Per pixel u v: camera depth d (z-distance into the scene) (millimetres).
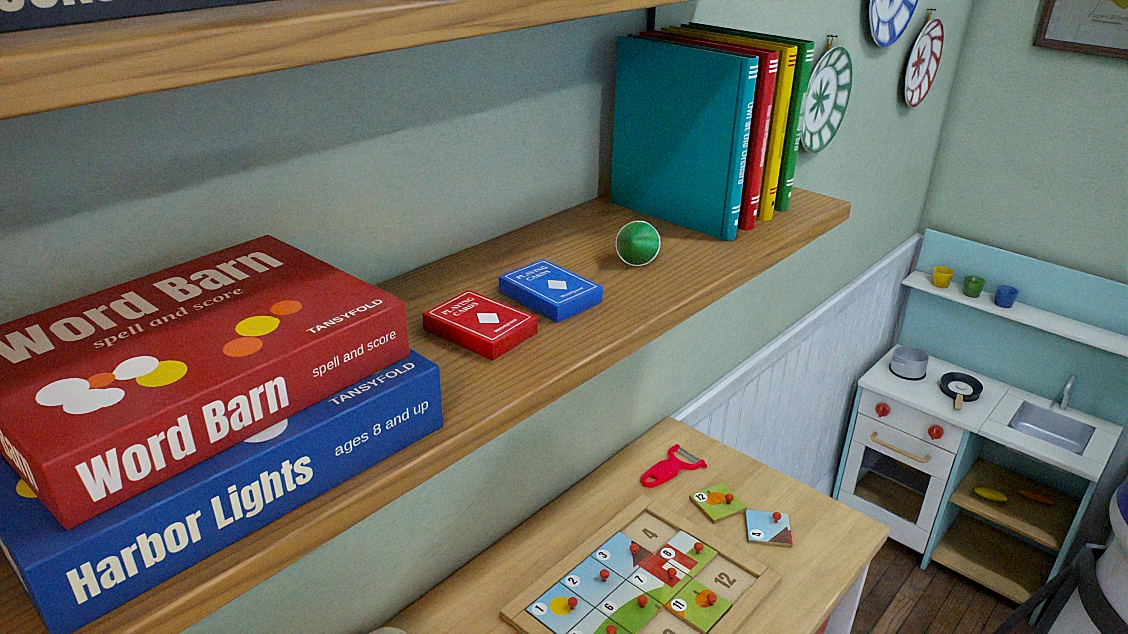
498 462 1163
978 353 2298
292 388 556
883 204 2029
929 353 2400
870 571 2360
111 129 625
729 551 1195
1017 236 2147
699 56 927
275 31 418
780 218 1060
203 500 508
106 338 557
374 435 600
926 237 2283
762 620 1101
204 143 684
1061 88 1957
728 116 929
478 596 1130
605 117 1078
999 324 2228
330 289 627
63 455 447
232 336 562
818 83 1507
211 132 685
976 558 2339
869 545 1227
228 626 886
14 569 491
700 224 1010
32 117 581
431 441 638
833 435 2374
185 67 390
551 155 1023
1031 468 2308
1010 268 2156
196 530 512
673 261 938
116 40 366
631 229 910
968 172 2176
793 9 1357
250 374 526
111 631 474
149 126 645
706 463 1393
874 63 1689
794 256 1715
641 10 1059
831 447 2401
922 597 2276
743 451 1867
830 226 1086
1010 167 2099
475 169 932
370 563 1028
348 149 794
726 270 919
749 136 970
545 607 1099
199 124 675
